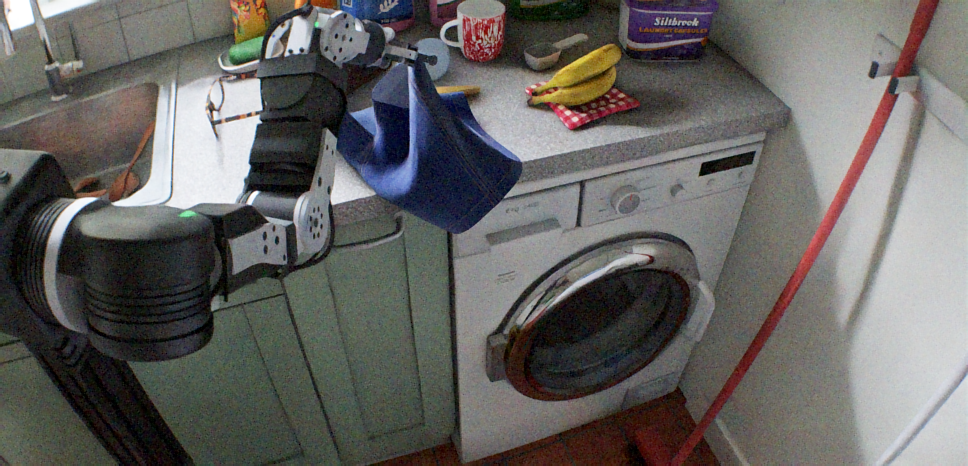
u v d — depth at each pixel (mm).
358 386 1263
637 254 1175
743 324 1398
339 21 682
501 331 1268
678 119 1048
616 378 1447
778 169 1173
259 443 1285
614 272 1172
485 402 1407
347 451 1395
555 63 1154
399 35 1246
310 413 1257
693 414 1668
